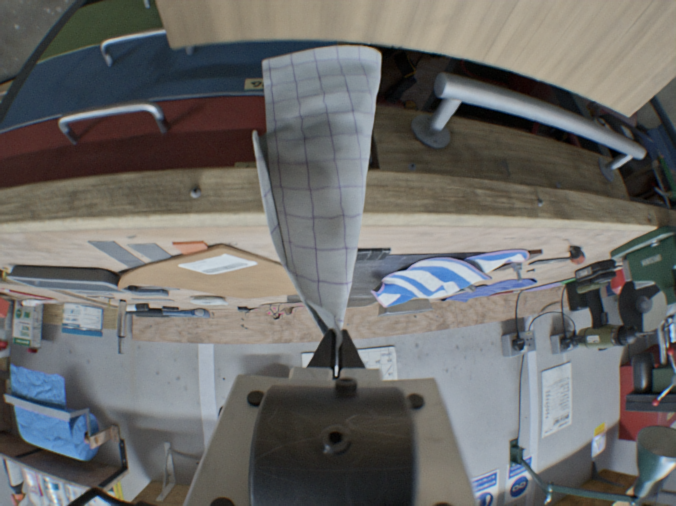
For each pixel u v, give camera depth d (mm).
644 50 88
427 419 77
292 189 180
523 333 953
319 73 206
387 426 57
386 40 122
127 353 786
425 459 64
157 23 299
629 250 366
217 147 247
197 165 239
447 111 240
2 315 530
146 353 799
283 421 59
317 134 193
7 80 676
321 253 175
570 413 912
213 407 783
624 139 253
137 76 264
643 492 261
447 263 372
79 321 655
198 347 835
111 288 365
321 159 188
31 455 496
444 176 238
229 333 846
